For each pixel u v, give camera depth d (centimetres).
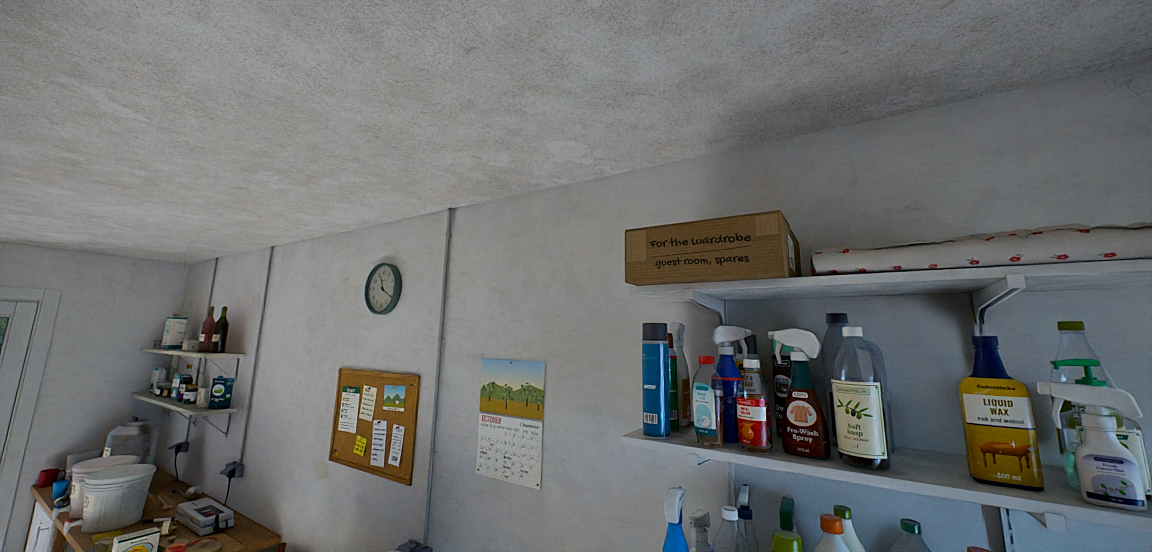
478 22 77.8
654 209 138.0
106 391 322.5
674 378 108.0
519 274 164.6
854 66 88.0
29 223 235.4
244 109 110.0
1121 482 60.7
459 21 77.7
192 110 111.0
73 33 82.9
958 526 88.8
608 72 91.7
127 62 91.6
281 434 241.5
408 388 187.6
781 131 115.8
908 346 97.9
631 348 134.7
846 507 94.2
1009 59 84.9
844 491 100.0
